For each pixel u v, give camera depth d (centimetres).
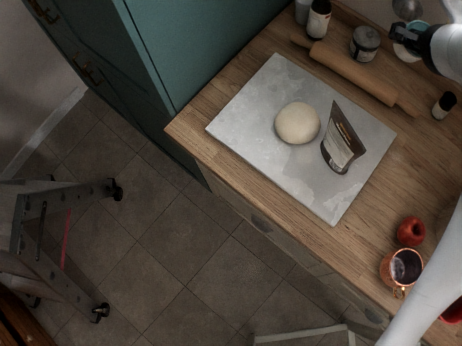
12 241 104.1
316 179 86.5
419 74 95.3
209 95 98.2
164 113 99.4
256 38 103.1
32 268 112.5
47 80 179.4
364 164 86.6
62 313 169.7
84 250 179.9
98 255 178.5
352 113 91.1
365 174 85.8
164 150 173.8
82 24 86.7
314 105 92.7
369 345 153.1
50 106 193.7
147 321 166.1
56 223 185.9
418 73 95.5
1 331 128.5
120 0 55.8
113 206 186.2
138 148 195.4
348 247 82.4
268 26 104.2
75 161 196.6
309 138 87.3
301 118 86.5
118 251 178.4
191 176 187.8
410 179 86.1
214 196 183.5
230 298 166.9
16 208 107.6
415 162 87.3
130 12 59.6
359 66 91.9
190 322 164.6
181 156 151.1
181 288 170.3
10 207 109.9
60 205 133.4
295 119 86.7
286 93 94.4
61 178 194.1
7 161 188.0
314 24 93.7
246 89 95.8
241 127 92.4
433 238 80.7
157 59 75.4
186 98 96.5
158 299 169.3
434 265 22.9
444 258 22.4
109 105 190.9
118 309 168.9
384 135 88.5
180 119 96.6
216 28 85.5
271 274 169.0
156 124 130.8
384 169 87.6
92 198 161.6
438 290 21.9
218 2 78.6
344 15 99.7
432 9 75.0
